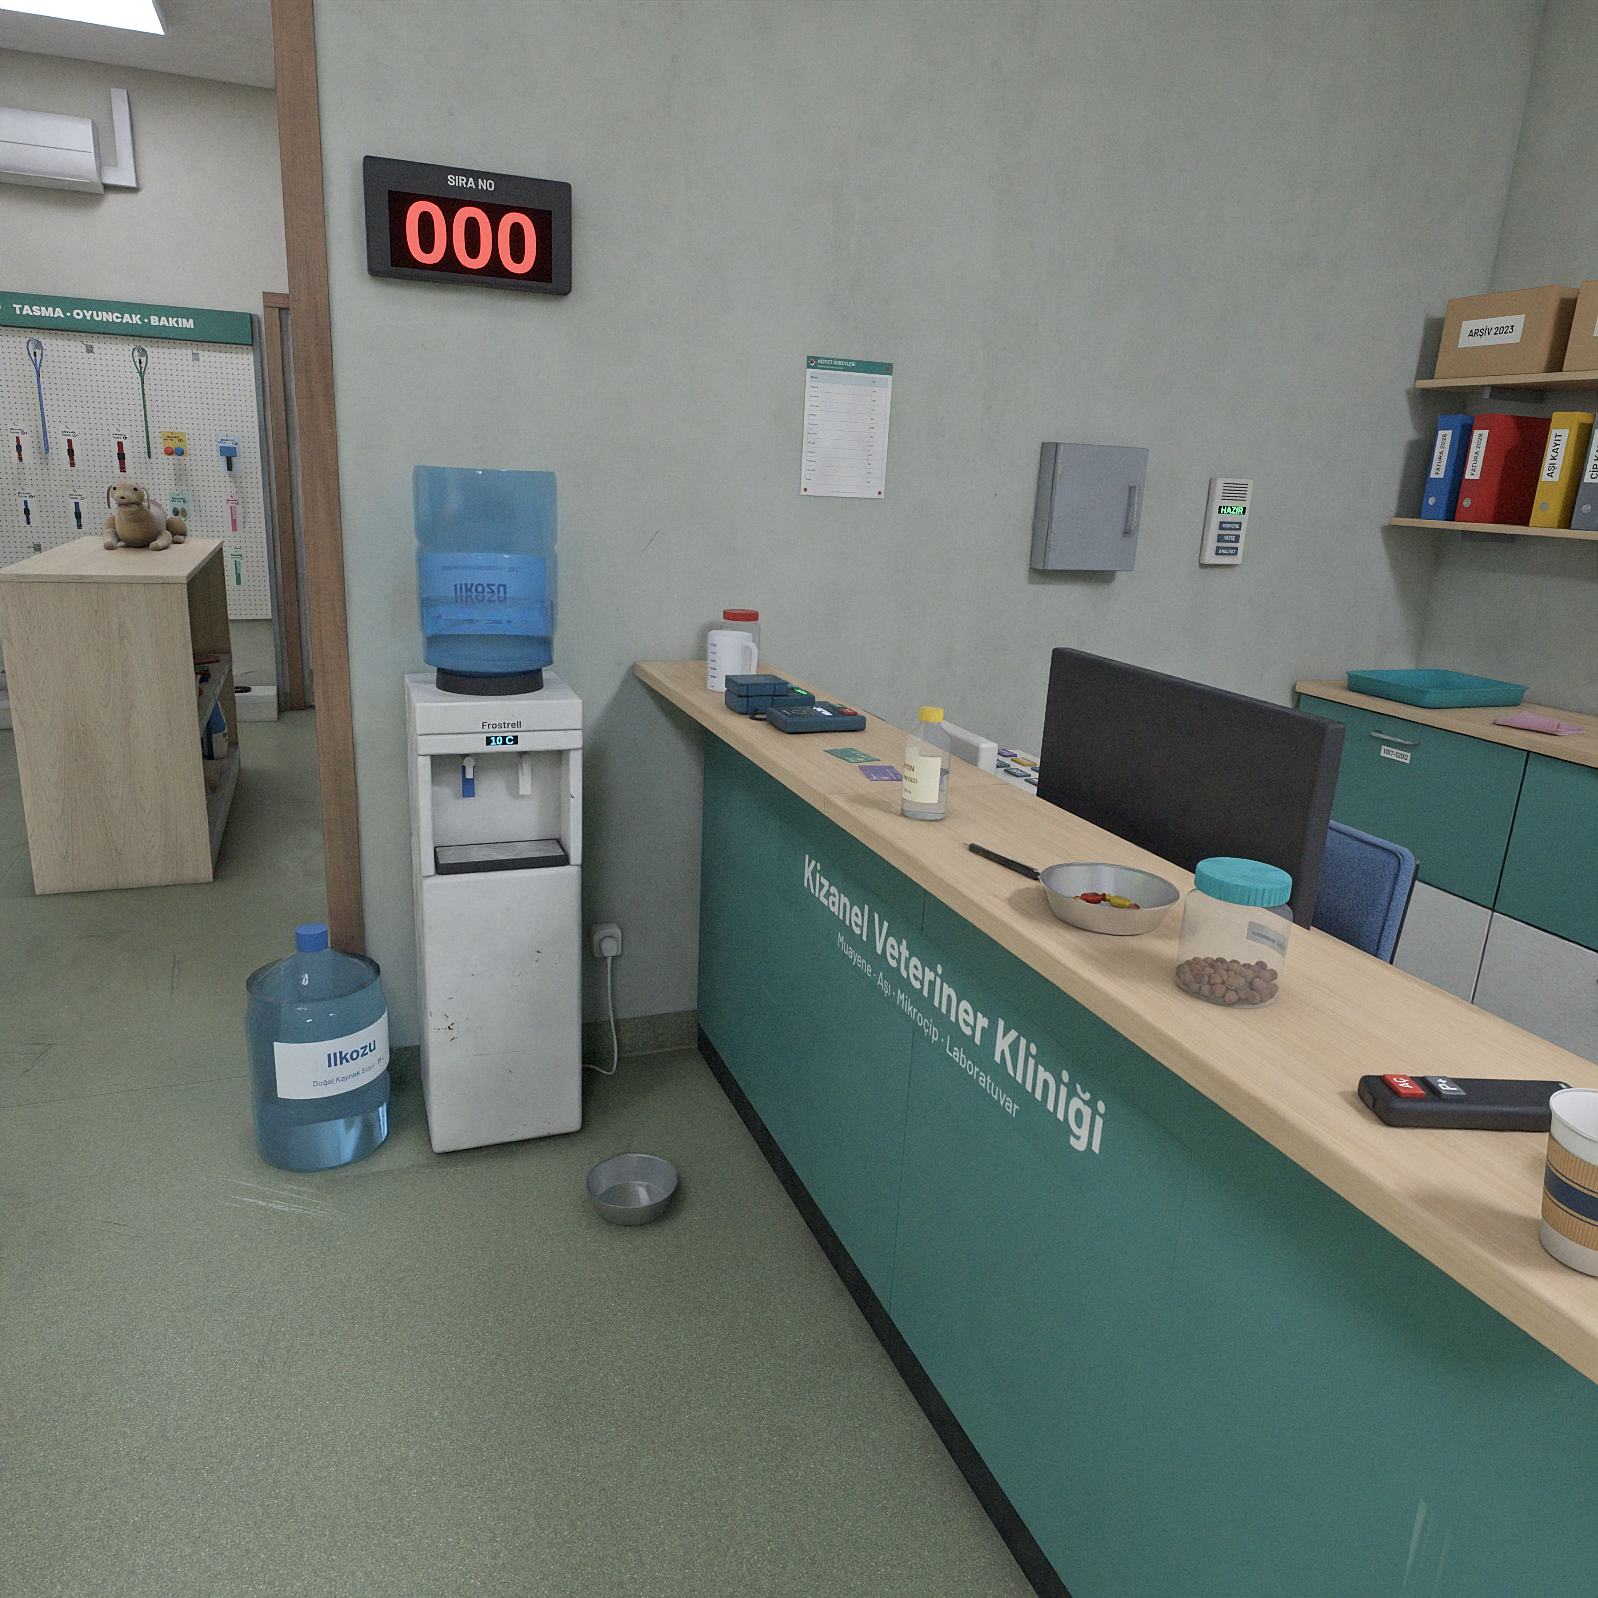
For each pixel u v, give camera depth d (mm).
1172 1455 1246
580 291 2358
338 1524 1581
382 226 2156
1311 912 1344
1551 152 3019
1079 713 1697
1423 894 2964
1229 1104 891
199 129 5517
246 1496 1616
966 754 2113
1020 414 2787
